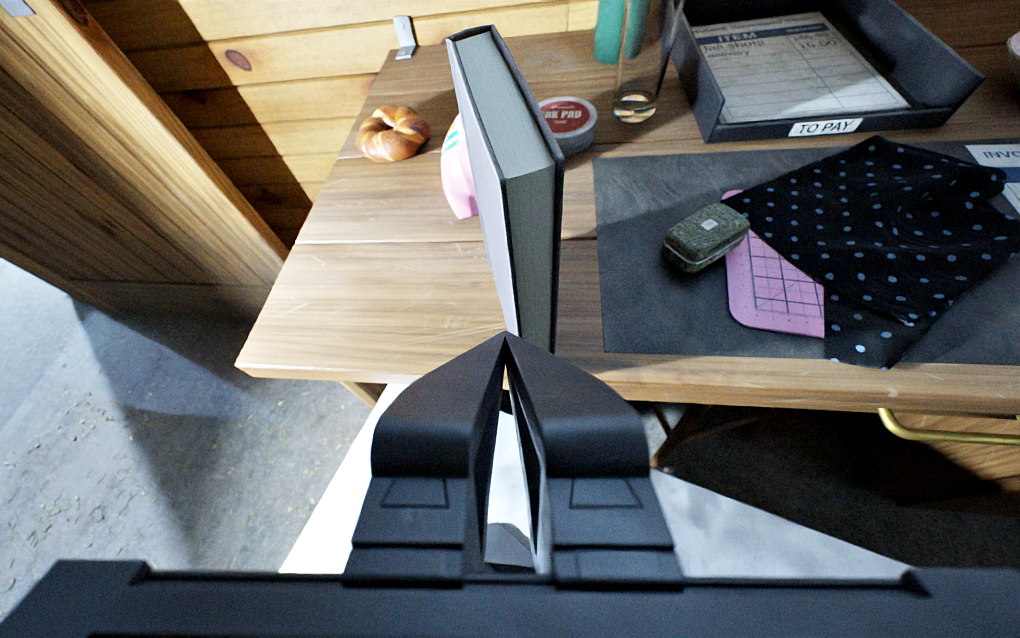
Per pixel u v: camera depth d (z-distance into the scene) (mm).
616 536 60
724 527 420
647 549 60
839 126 440
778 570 395
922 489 737
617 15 544
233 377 1276
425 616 54
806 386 303
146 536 1036
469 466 70
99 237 1062
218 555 987
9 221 1056
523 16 673
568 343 350
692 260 351
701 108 478
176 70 819
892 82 480
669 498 442
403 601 55
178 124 730
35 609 56
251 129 924
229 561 976
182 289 1244
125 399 1285
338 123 886
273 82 827
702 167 450
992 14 539
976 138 419
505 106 187
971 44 509
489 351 117
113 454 1181
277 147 960
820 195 399
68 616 55
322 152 967
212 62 797
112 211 953
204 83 837
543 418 73
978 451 643
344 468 509
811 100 479
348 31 721
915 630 50
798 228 380
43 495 1136
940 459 704
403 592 56
